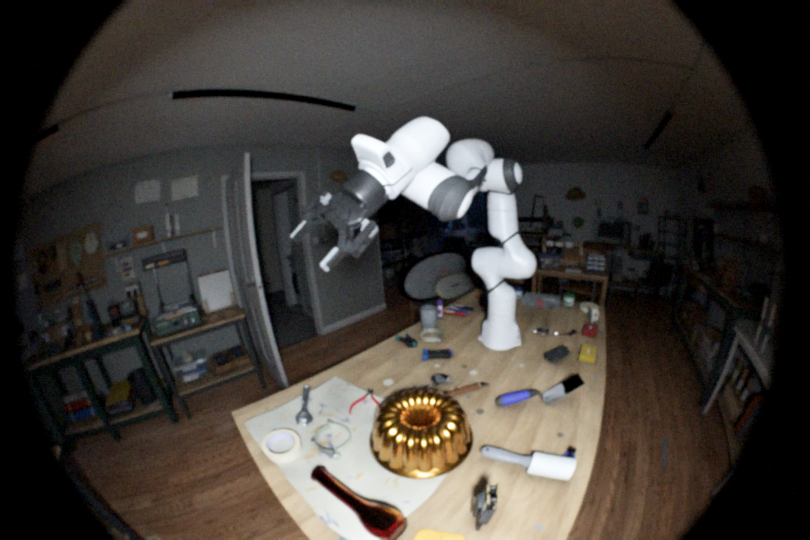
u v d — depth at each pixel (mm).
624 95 962
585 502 608
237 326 2205
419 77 1364
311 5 546
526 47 856
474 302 1449
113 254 1111
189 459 941
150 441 911
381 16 705
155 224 1509
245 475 985
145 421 1086
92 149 572
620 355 1745
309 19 642
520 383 682
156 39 276
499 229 822
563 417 492
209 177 1871
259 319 1842
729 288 575
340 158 3023
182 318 1417
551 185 4091
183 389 1390
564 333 927
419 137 390
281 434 514
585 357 691
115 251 1077
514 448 445
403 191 503
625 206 3108
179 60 519
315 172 2793
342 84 1373
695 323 1239
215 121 1361
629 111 1161
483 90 1519
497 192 765
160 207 1524
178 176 1610
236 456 1122
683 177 1837
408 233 6216
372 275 3666
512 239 811
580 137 2232
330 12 624
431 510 323
